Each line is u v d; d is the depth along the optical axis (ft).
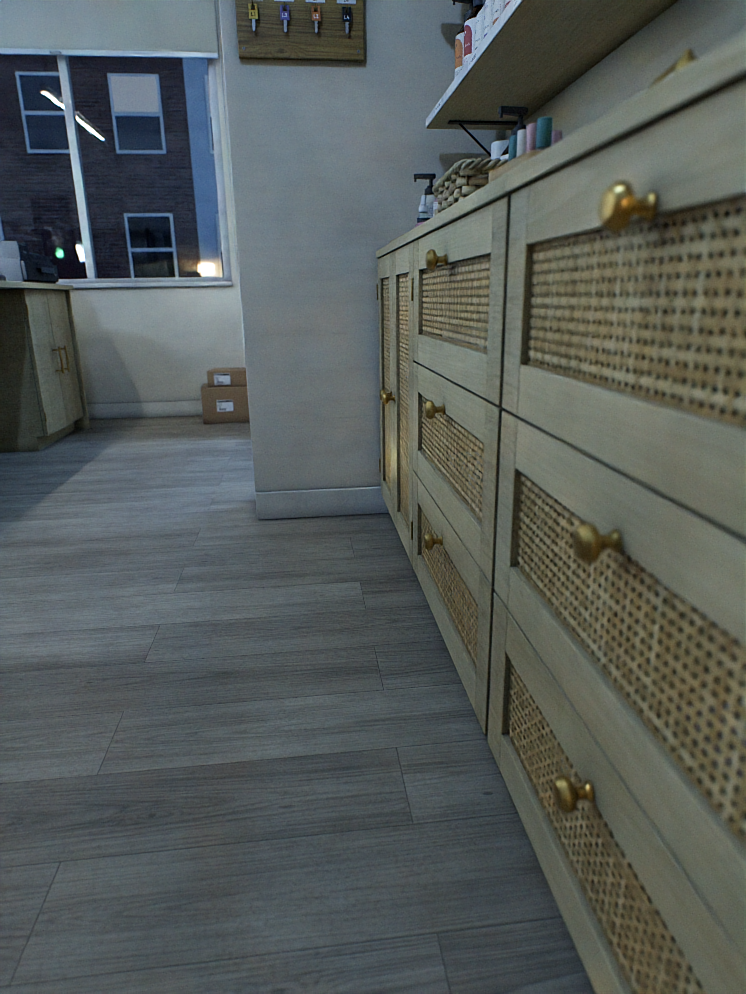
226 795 2.981
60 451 9.892
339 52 5.527
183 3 10.719
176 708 3.623
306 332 6.234
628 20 3.452
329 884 2.519
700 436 1.233
